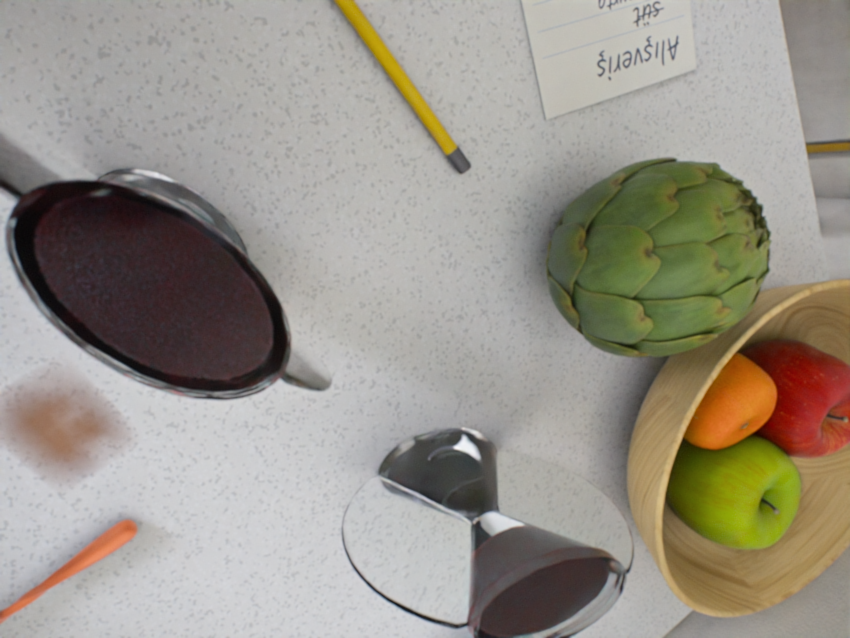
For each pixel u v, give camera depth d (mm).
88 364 242
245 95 238
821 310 374
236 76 235
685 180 241
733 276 235
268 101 242
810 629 439
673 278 234
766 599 379
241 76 236
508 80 282
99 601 272
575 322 277
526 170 299
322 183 260
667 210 234
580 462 372
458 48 268
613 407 370
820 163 875
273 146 248
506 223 303
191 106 231
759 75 343
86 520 259
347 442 301
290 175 254
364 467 309
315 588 318
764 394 321
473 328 312
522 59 281
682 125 330
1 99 207
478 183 290
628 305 248
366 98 258
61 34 209
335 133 256
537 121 294
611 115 310
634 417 380
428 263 291
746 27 329
